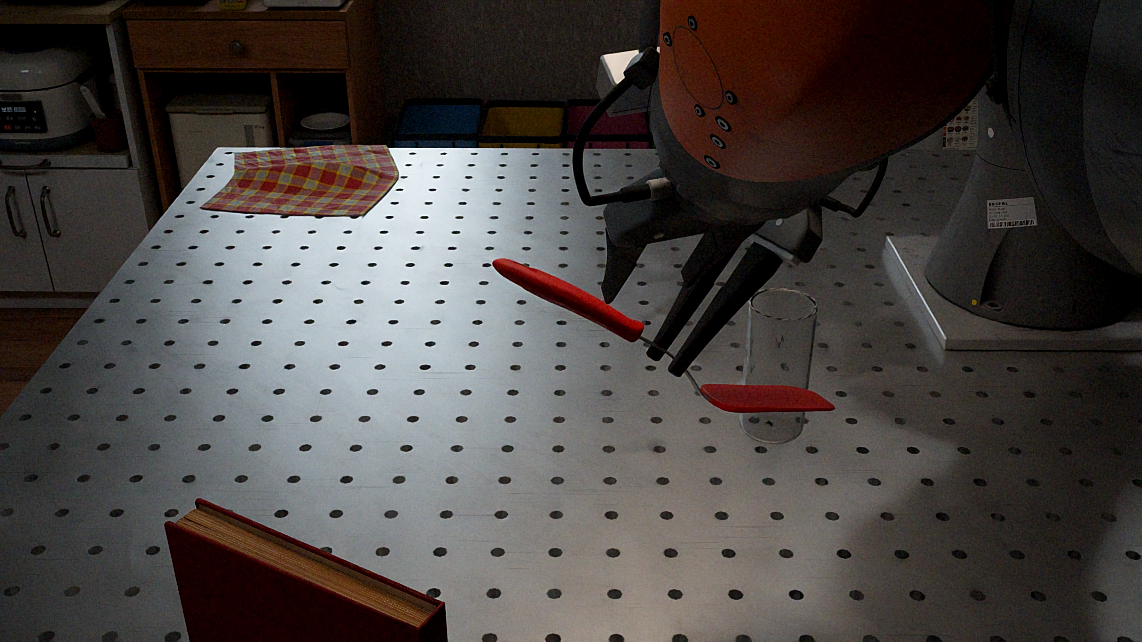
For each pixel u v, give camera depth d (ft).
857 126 1.363
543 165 5.869
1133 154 0.889
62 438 3.701
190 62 9.385
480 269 4.799
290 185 5.562
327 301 4.543
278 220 5.248
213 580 2.263
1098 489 3.468
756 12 1.273
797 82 1.291
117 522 3.325
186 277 4.730
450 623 2.963
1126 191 0.915
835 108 1.318
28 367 9.652
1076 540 3.257
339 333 4.315
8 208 9.779
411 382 4.006
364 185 5.596
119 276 4.738
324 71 9.465
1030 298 4.220
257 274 4.756
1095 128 0.912
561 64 10.833
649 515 3.355
